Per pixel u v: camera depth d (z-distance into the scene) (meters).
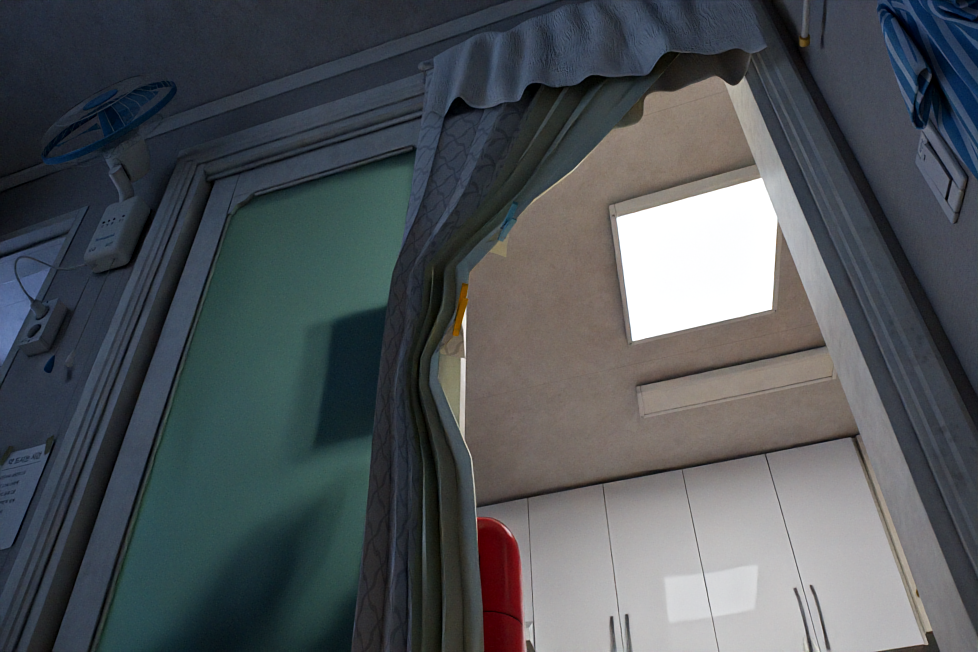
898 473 0.952
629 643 3.030
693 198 2.325
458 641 0.909
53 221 2.046
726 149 2.272
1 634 1.189
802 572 3.018
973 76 0.739
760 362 2.924
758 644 2.908
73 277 1.833
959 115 0.802
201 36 1.999
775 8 1.597
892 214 1.136
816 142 1.283
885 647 2.756
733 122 2.208
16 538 1.337
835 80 1.298
